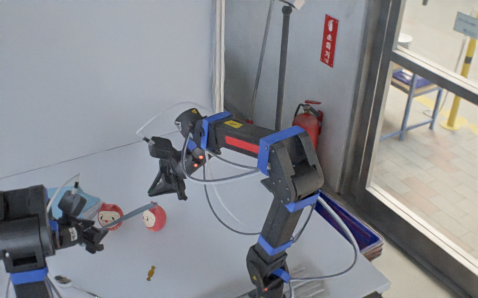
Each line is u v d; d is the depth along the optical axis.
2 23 1.479
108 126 1.804
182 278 1.394
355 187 3.082
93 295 1.323
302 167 1.051
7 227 0.870
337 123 2.946
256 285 1.232
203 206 1.627
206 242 1.504
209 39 1.841
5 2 1.457
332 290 1.381
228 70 3.777
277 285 1.247
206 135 1.184
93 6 1.584
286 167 1.015
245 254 1.472
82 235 1.280
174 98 1.884
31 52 1.557
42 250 0.886
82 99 1.709
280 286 1.245
